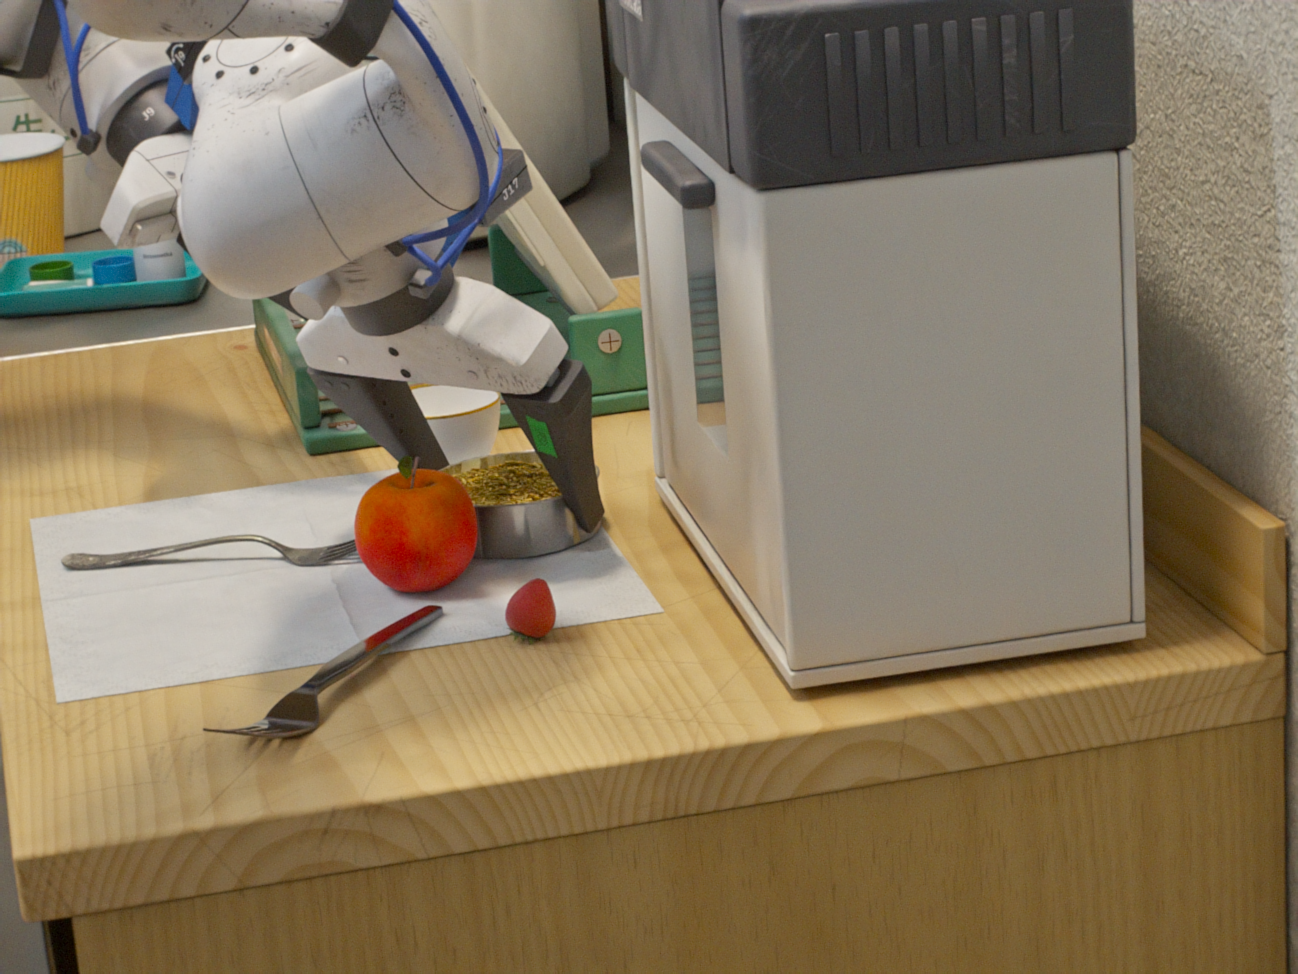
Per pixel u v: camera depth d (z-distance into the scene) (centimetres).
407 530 150.1
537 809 131.6
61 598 156.5
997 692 135.7
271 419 185.0
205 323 208.2
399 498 150.4
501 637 146.9
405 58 128.8
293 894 130.5
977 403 133.9
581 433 152.6
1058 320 133.6
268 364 193.9
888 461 133.9
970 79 129.4
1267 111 132.1
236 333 205.1
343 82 135.1
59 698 143.3
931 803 136.2
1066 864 138.7
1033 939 139.4
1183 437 147.0
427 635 147.6
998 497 135.4
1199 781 139.0
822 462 133.3
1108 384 134.9
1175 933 141.0
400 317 148.5
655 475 169.0
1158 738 137.9
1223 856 140.4
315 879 130.6
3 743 138.9
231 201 133.8
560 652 144.4
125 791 132.4
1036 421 134.7
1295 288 131.9
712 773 132.9
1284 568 136.5
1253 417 138.4
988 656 137.5
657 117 151.5
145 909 129.2
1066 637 138.0
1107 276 133.4
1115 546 137.2
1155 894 140.2
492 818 131.2
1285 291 133.0
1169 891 140.3
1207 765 138.9
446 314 148.9
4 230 222.0
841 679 136.4
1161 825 139.2
